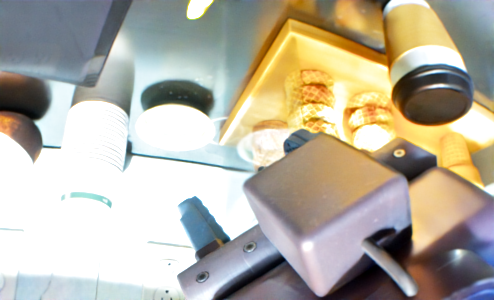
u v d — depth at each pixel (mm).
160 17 290
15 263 508
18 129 419
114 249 535
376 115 320
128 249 538
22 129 423
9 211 521
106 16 272
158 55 341
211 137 452
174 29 304
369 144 323
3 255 505
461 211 82
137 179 553
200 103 418
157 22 296
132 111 444
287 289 99
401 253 86
